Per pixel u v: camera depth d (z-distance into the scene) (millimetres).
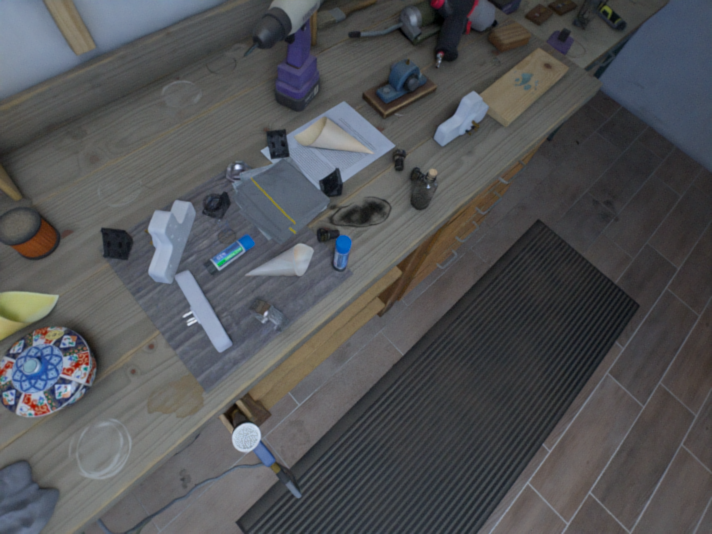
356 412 1466
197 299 617
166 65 847
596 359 1654
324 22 976
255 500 1315
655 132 2294
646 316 1770
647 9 1388
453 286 1727
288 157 799
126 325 633
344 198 780
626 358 1673
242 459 1362
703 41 1884
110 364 606
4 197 703
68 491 531
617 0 1388
